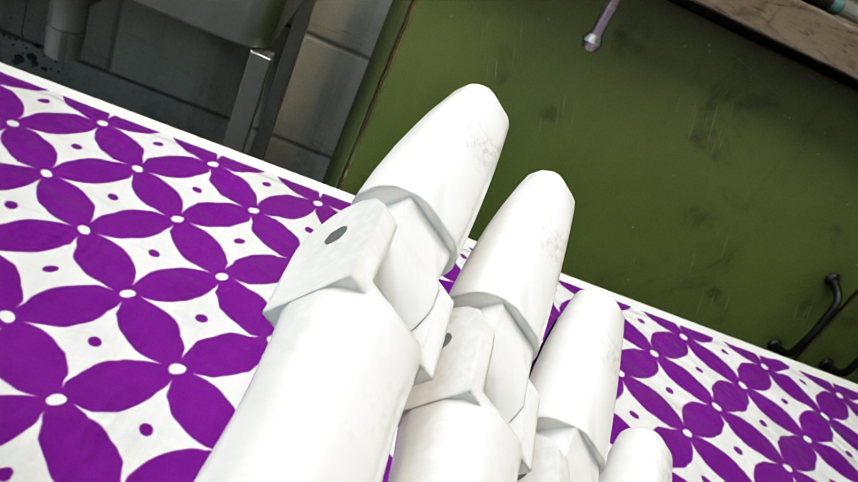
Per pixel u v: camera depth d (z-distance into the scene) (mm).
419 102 844
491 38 803
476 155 88
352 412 55
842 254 948
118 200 521
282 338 61
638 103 841
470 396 74
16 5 1430
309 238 77
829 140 862
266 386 56
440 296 75
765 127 855
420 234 77
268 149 1590
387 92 838
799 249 945
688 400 616
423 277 73
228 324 462
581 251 951
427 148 83
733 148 870
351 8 1424
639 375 617
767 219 922
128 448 360
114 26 1451
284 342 60
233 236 542
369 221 70
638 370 623
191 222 534
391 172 80
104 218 497
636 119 851
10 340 384
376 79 896
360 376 58
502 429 75
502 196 909
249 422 52
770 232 932
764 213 917
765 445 607
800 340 979
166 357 418
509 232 98
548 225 102
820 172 885
